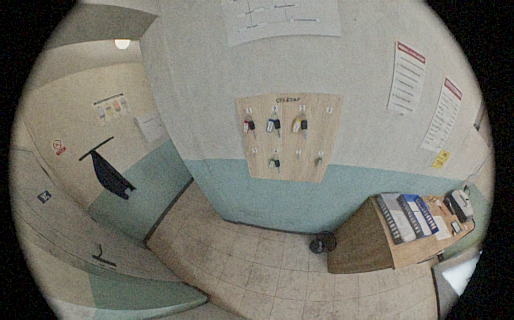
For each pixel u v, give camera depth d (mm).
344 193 545
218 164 697
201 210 1667
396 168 300
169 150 1678
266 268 905
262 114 396
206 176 803
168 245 1151
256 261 984
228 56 274
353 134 329
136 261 505
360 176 433
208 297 627
